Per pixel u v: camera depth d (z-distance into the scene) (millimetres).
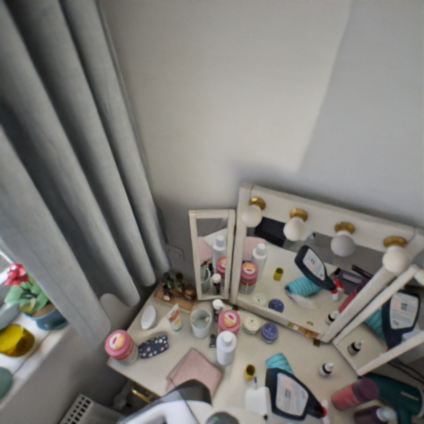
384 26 353
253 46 436
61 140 416
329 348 940
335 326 821
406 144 441
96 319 690
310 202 545
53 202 563
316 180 560
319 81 430
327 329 867
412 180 477
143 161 742
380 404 820
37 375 781
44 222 446
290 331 984
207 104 545
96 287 821
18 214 407
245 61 457
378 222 503
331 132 479
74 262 552
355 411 805
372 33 363
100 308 707
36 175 509
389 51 369
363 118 441
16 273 621
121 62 561
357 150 481
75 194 483
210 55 475
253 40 430
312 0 366
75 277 564
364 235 532
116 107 494
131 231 680
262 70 455
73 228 624
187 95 550
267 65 447
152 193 845
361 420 753
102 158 511
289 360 911
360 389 659
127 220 648
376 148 465
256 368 893
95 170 530
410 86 386
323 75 422
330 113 457
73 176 460
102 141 492
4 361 718
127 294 778
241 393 841
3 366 709
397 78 386
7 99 359
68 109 437
